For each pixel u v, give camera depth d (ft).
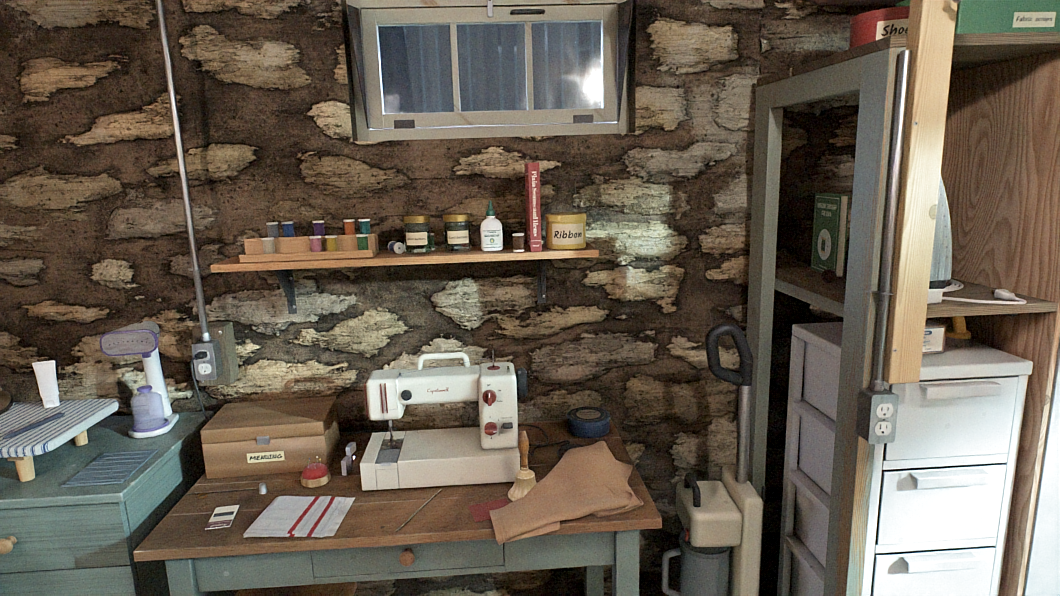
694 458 6.581
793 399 5.630
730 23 5.787
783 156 5.997
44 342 5.980
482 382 4.919
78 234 5.794
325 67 5.644
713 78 5.849
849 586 4.565
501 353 6.246
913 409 4.407
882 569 4.652
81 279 5.868
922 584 4.699
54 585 4.604
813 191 6.063
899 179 3.901
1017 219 4.535
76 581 4.609
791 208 6.159
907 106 3.831
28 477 4.673
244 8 5.461
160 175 5.709
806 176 6.076
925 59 3.724
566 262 6.082
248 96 5.651
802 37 5.819
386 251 5.707
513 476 4.990
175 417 5.686
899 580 4.680
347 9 5.313
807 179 6.049
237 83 5.631
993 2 4.133
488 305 6.089
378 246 5.957
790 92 5.070
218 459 5.223
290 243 5.436
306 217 5.843
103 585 4.628
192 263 5.586
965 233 5.032
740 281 6.223
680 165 5.959
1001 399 4.433
